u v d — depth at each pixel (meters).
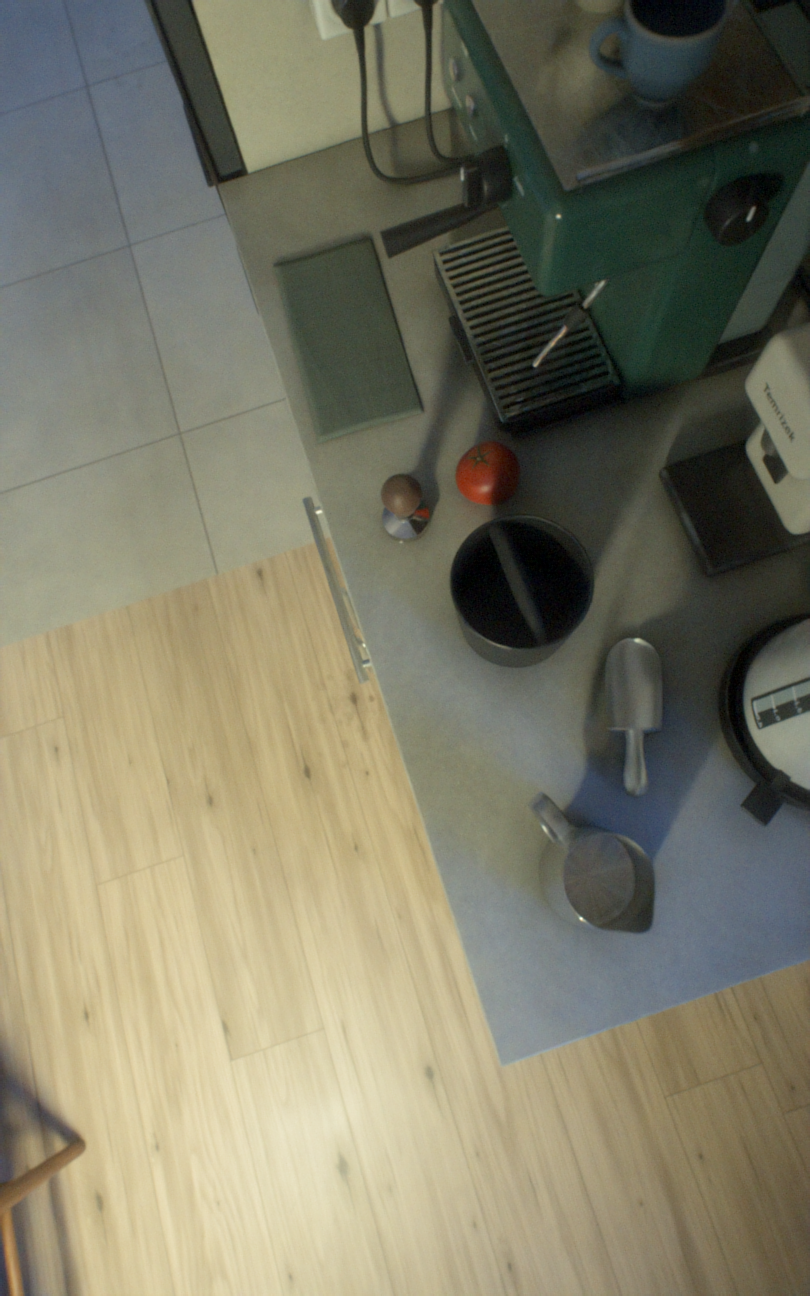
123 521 1.837
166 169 2.129
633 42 0.489
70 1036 1.529
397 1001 1.502
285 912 1.563
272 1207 1.421
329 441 0.828
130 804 1.648
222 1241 1.412
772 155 0.528
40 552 1.831
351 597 0.777
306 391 0.843
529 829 0.702
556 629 0.745
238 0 0.760
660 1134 1.407
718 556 0.737
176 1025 1.520
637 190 0.520
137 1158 1.460
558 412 0.786
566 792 0.708
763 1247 1.348
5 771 1.689
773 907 0.668
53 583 1.806
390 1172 1.423
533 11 0.563
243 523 1.812
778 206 0.580
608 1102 1.427
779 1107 1.405
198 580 1.780
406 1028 1.487
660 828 0.693
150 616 1.764
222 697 1.698
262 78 0.839
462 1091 1.450
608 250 0.564
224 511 1.824
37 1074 1.514
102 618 1.772
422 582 0.776
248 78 0.834
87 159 2.161
